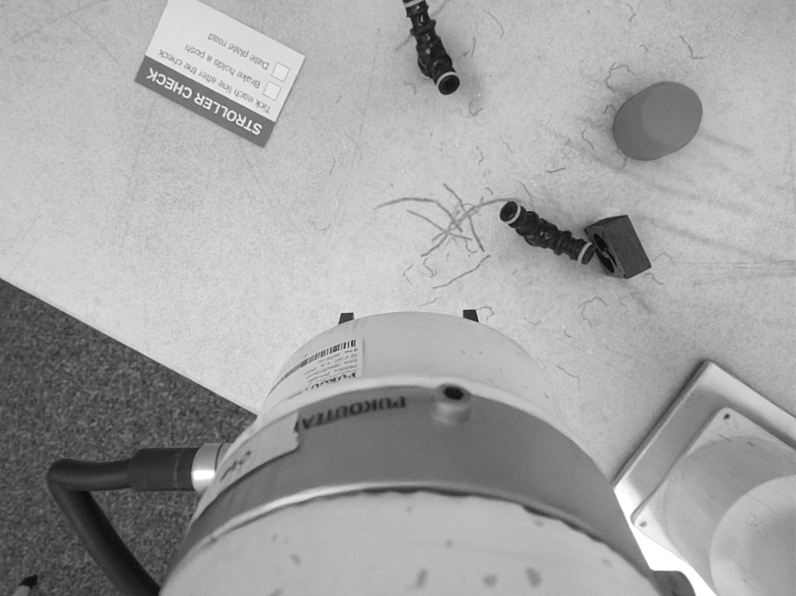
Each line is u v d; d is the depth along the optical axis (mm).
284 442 71
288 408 81
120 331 455
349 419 71
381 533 53
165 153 437
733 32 400
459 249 430
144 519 1275
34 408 1263
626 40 406
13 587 1316
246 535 59
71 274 452
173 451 115
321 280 439
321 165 430
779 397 426
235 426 1237
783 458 370
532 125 416
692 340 425
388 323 122
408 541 52
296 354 128
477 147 421
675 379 429
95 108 436
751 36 400
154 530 1276
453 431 68
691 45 403
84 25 430
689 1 400
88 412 1256
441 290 434
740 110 406
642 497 429
